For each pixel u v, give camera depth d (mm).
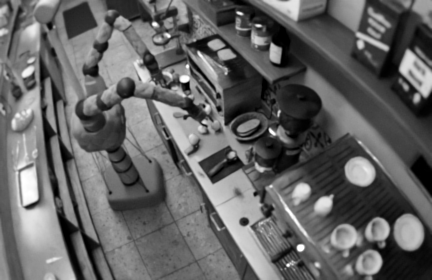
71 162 2649
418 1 609
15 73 2401
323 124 1386
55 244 1379
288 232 971
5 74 2207
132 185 2414
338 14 962
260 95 1795
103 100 1358
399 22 600
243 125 1767
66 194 2004
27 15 3262
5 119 1960
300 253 968
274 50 1230
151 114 2704
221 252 2214
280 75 1265
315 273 881
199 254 2211
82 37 4279
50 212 1502
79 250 1735
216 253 2211
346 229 849
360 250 833
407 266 774
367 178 978
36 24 3101
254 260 1326
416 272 742
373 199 942
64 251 1357
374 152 1104
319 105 1164
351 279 776
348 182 994
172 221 2395
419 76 606
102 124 1637
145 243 2276
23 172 1673
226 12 1472
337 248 818
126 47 3950
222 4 1616
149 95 1328
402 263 785
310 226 907
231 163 1663
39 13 1049
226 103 1685
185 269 2136
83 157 2827
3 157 1694
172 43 3329
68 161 2657
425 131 643
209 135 1796
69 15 4902
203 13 1630
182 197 2529
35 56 2536
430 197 835
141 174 2477
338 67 827
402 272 765
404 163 949
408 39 719
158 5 2637
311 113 1138
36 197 1558
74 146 2919
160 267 2148
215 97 1754
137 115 3134
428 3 578
